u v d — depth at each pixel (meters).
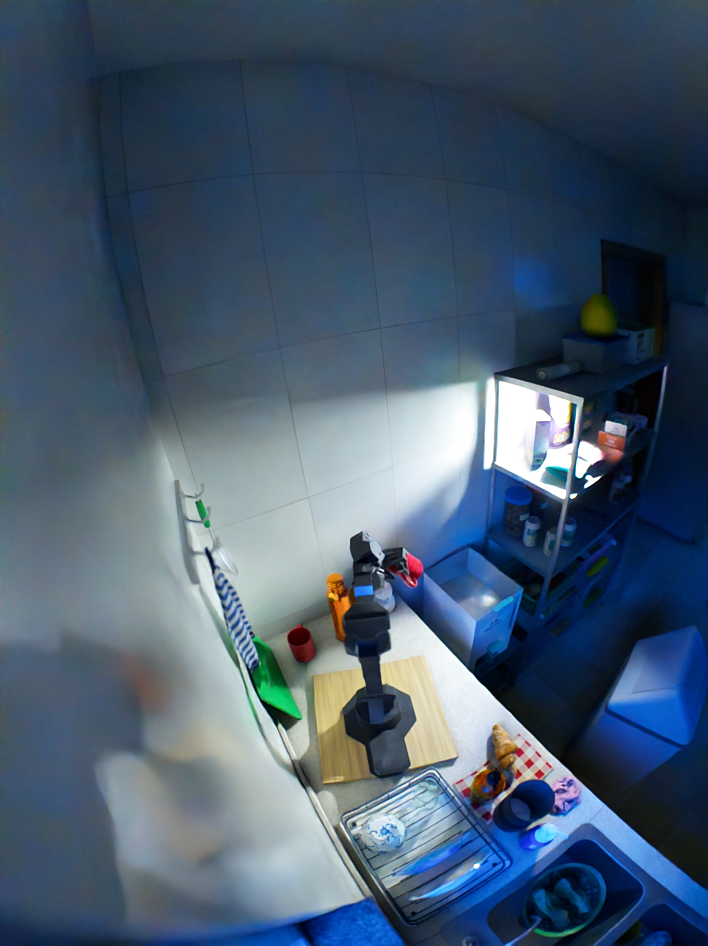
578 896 0.333
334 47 0.592
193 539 0.886
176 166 0.652
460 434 1.315
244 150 0.702
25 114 0.140
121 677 0.166
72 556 0.171
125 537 0.295
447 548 1.510
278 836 0.260
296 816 0.409
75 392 0.260
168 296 0.759
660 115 0.675
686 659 0.767
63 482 0.191
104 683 0.143
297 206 0.811
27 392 0.164
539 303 1.296
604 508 1.548
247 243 0.795
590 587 1.850
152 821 0.102
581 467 1.180
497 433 1.357
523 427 1.482
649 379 2.158
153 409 0.829
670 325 1.908
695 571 1.884
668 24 0.233
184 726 0.223
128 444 0.439
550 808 0.461
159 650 0.260
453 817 0.602
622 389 2.915
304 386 0.989
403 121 0.826
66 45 0.192
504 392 1.354
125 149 0.582
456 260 1.065
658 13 0.216
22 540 0.122
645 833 0.662
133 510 0.361
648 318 2.008
